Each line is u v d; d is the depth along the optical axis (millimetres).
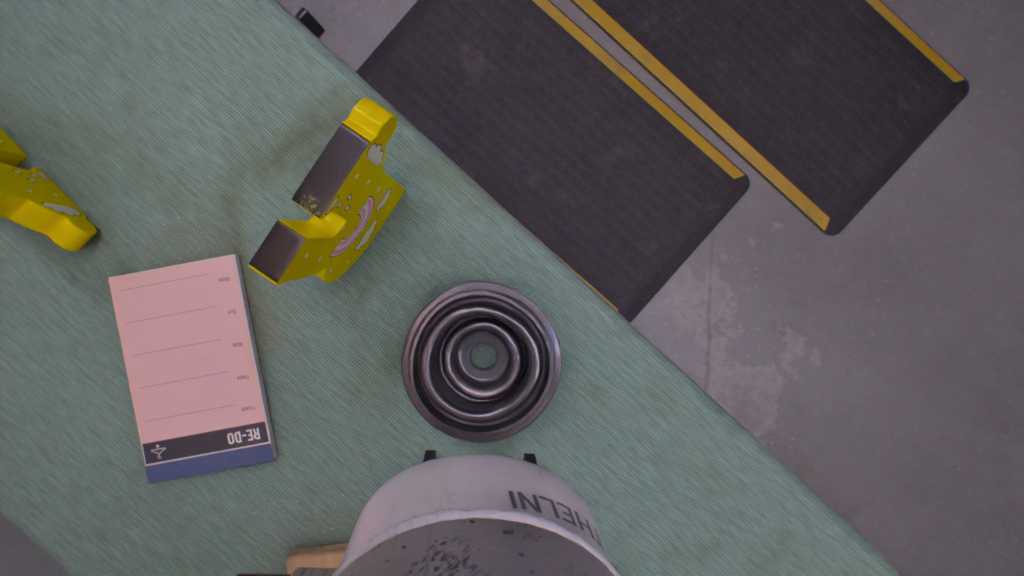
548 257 358
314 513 357
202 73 353
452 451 356
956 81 1234
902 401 1255
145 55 353
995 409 1254
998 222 1247
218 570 358
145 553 358
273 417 356
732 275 1252
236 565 358
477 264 354
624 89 1235
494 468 151
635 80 1241
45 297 356
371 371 356
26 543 541
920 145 1246
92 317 356
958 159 1246
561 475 356
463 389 328
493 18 1234
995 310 1251
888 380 1254
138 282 348
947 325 1251
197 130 354
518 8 1234
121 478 357
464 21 1235
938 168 1246
